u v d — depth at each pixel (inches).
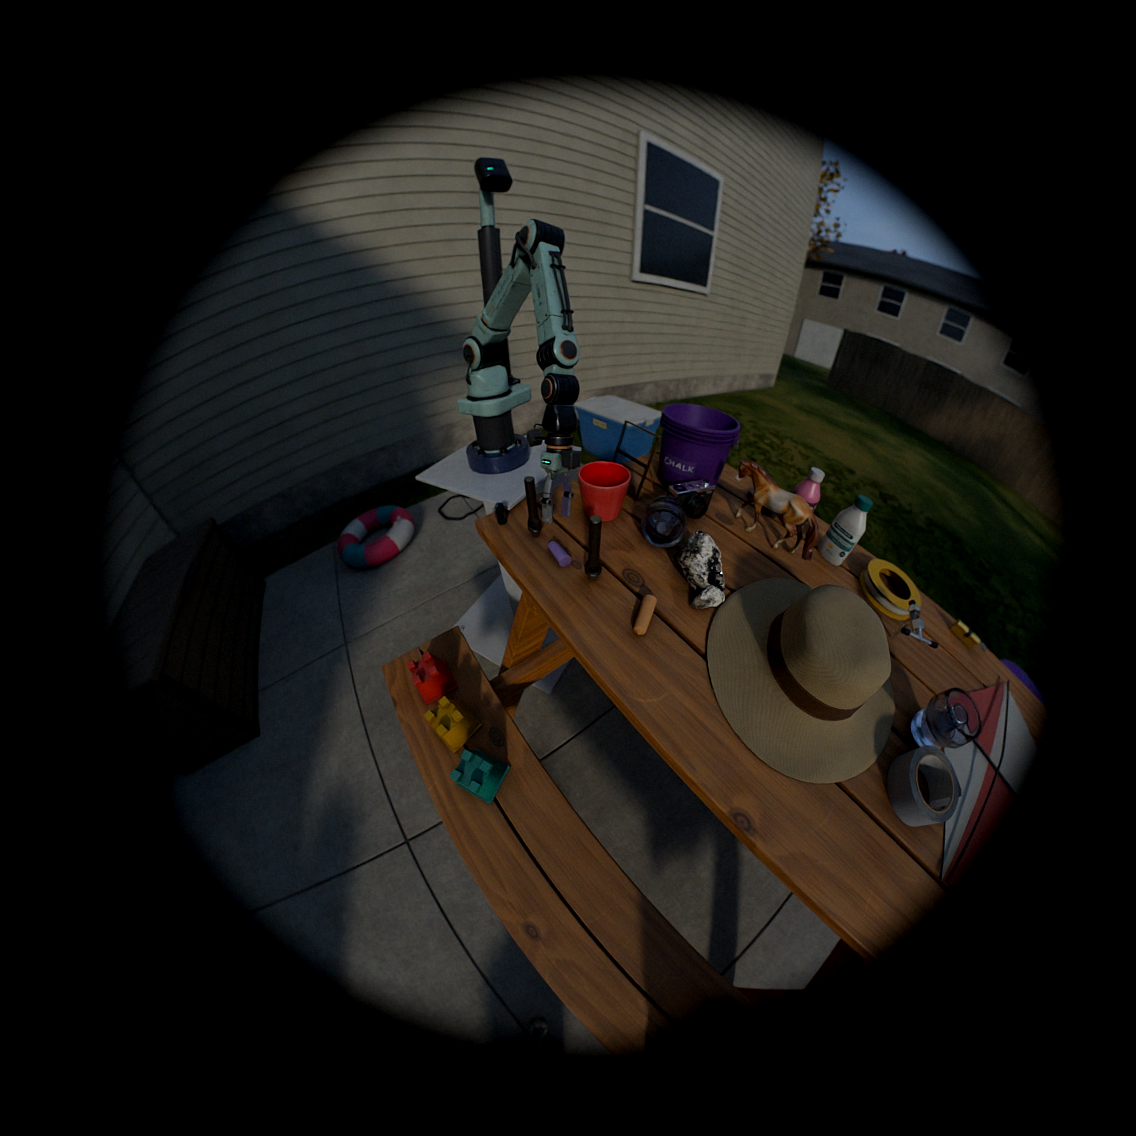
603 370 111.22
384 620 51.53
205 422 41.84
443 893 23.98
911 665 15.12
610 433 83.57
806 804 10.66
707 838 29.18
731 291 118.57
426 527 70.50
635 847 29.07
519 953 19.85
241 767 28.88
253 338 40.21
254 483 58.60
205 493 49.35
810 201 96.43
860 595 19.76
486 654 47.33
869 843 8.59
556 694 43.59
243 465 54.20
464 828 18.47
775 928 19.85
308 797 28.91
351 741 35.89
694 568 19.38
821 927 18.47
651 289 96.75
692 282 102.18
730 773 12.24
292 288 39.60
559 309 14.41
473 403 24.96
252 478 57.62
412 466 89.69
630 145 51.50
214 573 37.81
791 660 13.41
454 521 71.99
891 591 19.98
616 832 30.45
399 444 82.64
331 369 57.65
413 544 66.21
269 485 62.07
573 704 42.55
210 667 29.04
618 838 29.92
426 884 24.46
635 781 34.93
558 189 55.81
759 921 20.90
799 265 130.75
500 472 29.22
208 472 47.77
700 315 118.94
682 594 20.03
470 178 43.83
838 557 21.43
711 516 26.20
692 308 113.88
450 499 78.73
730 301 122.79
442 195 44.03
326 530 70.90
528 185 51.60
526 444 30.07
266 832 23.66
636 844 29.33
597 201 63.18
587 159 51.36
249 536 64.05
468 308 69.34
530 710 41.76
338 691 41.09
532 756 22.91
